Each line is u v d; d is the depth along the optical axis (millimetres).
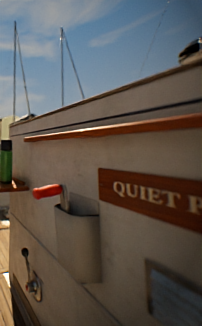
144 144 406
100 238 509
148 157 397
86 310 545
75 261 503
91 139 558
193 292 311
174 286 334
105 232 494
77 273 497
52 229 736
